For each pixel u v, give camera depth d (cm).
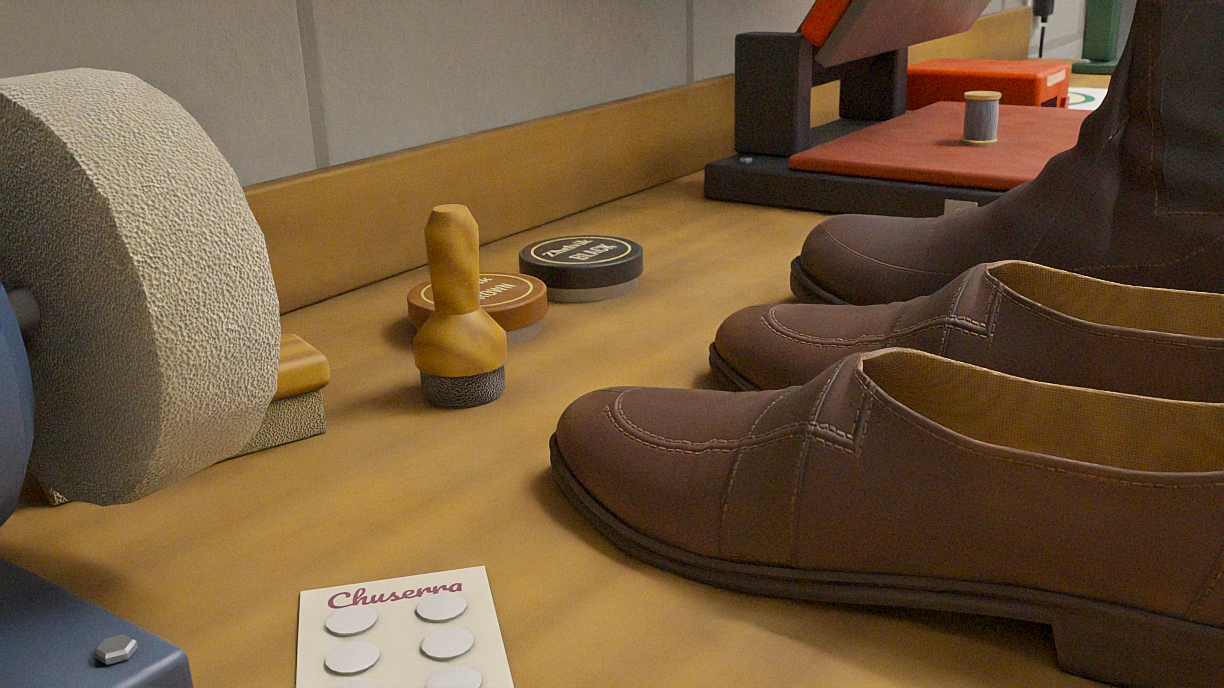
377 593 40.9
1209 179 52.7
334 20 73.7
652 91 102.8
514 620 39.4
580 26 94.2
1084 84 155.5
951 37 156.3
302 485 49.5
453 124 84.1
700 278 76.4
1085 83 156.4
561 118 90.8
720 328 58.5
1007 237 58.8
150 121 35.2
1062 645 35.3
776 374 53.8
